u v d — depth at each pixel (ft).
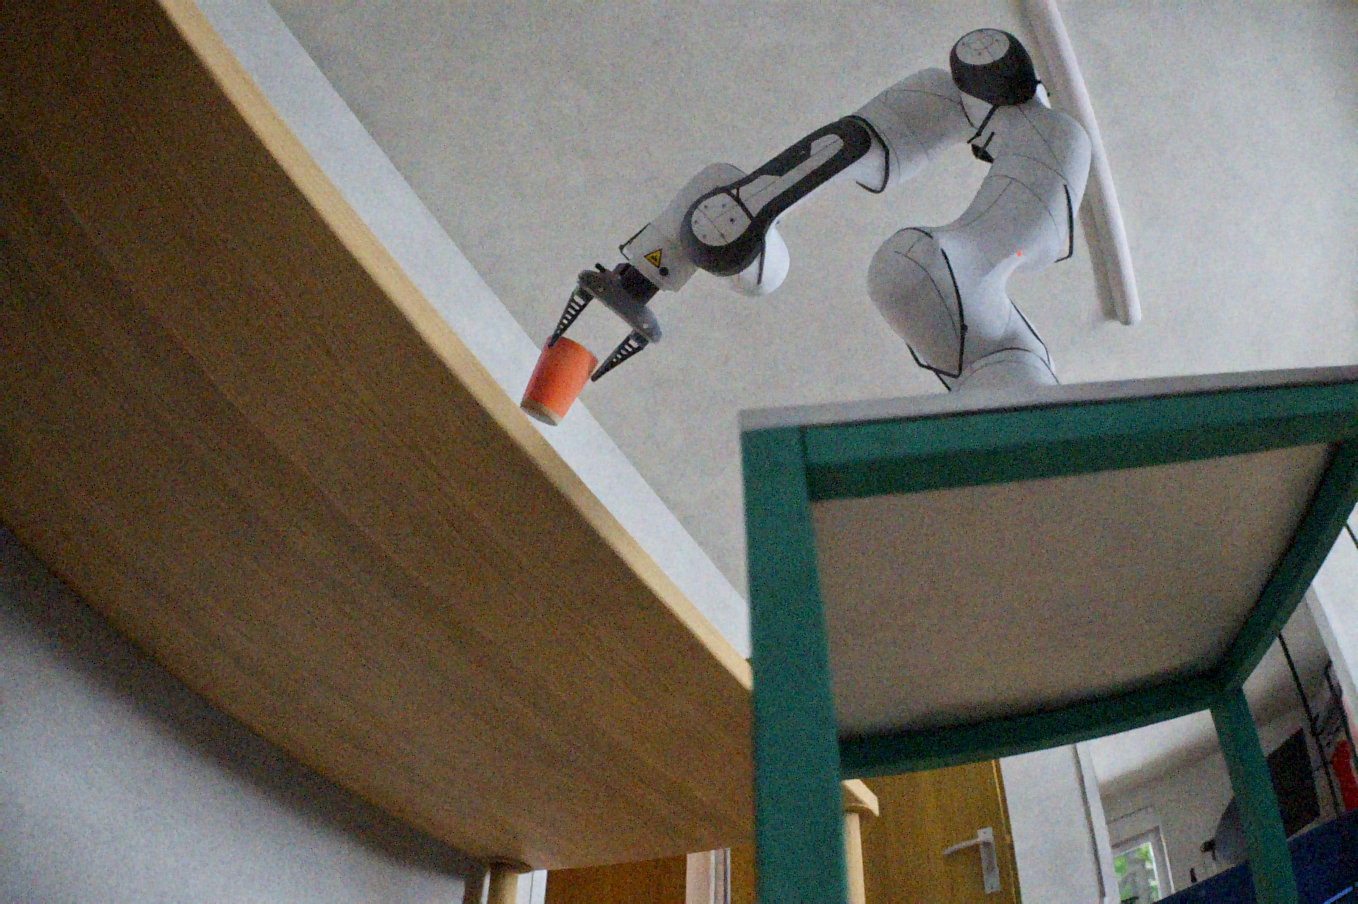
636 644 2.565
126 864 2.344
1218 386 1.195
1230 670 1.778
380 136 6.414
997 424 1.220
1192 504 1.396
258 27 5.196
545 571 2.322
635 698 2.809
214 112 1.357
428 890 3.970
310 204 1.530
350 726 3.153
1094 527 1.443
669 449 8.889
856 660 1.750
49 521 2.337
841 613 1.626
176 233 1.554
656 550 8.799
